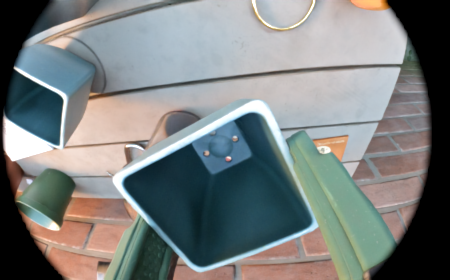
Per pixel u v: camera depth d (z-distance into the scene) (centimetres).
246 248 11.2
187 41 20.0
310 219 10.3
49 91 21.9
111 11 18.0
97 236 38.1
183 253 11.0
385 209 33.3
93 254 35.0
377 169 40.8
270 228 11.6
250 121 13.9
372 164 42.2
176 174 14.7
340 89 22.8
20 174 38.2
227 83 23.1
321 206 5.6
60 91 14.6
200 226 14.3
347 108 24.5
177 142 8.6
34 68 14.3
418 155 40.7
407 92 63.1
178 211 12.7
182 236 11.7
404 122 50.6
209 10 17.9
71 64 17.8
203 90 23.9
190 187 15.7
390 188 36.3
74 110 18.1
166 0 17.4
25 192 30.6
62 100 22.4
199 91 24.0
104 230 39.2
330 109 24.8
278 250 31.7
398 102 58.8
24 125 17.9
